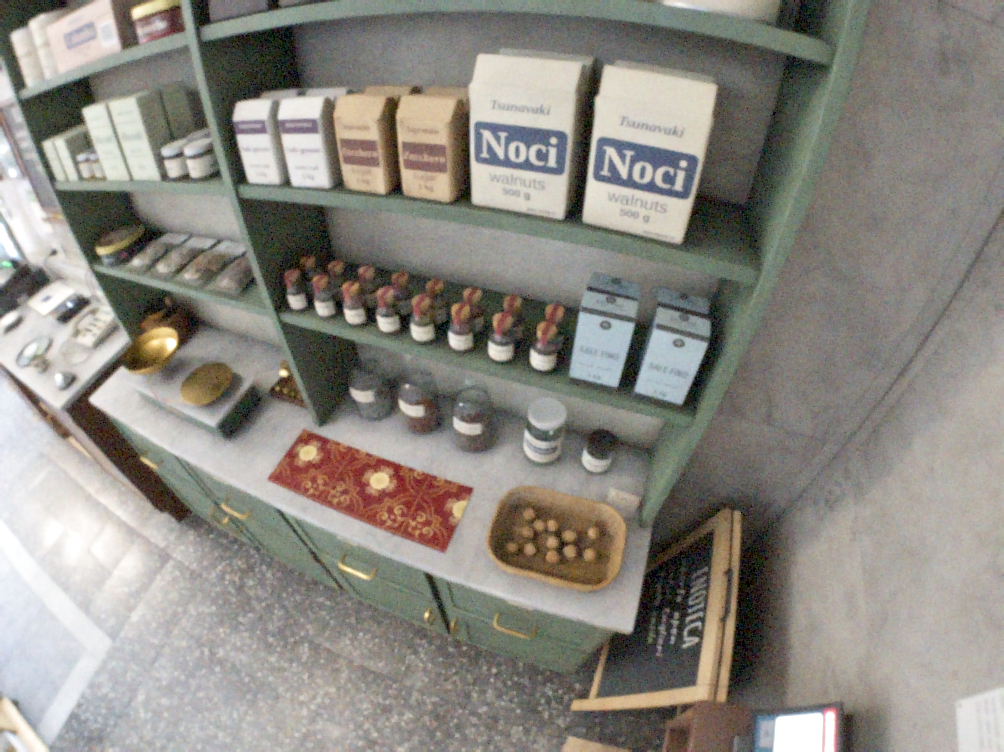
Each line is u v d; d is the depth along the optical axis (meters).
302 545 1.277
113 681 1.258
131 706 1.206
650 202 0.536
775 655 0.933
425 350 0.852
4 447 2.003
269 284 0.882
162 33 0.547
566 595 0.901
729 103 0.588
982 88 0.405
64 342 1.407
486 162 0.574
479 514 1.040
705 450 1.134
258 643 1.501
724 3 0.354
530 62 0.484
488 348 0.859
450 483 1.096
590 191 0.558
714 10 0.362
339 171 0.683
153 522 1.824
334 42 0.701
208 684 1.346
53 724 1.048
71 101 0.871
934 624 0.476
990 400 0.497
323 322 0.907
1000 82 0.384
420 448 1.170
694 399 0.776
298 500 1.040
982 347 0.535
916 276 0.644
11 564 1.499
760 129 0.596
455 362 0.846
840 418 0.913
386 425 1.220
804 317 0.793
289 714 1.319
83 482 1.924
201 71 0.562
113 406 1.215
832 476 0.976
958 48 0.390
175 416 1.204
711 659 0.832
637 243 0.572
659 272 0.832
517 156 0.552
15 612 1.336
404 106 0.562
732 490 1.207
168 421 1.189
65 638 1.328
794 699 0.764
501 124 0.530
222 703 1.303
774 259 0.505
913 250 0.619
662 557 1.347
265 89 0.700
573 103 0.484
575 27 0.587
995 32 0.345
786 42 0.351
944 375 0.631
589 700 1.294
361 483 1.085
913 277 0.648
